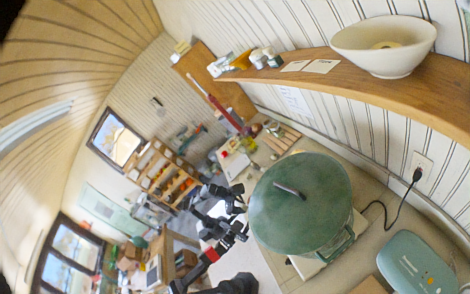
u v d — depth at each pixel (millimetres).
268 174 529
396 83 136
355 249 458
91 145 2357
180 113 2835
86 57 850
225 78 850
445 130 76
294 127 1069
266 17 404
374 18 152
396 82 137
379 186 529
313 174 408
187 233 2595
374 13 152
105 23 726
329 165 403
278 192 443
